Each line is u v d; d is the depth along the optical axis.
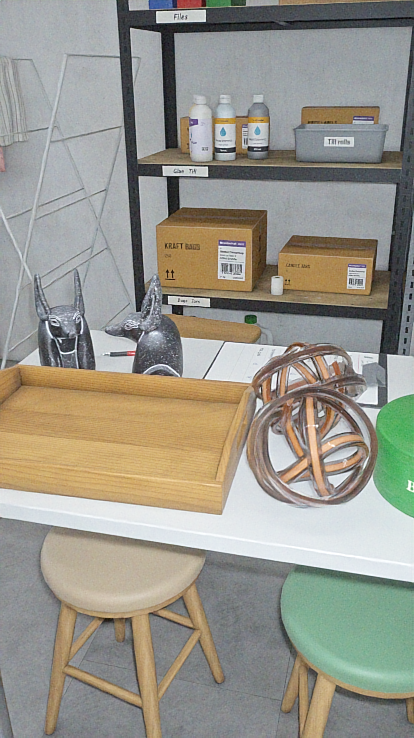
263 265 2.504
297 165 2.011
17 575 1.773
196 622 1.353
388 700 1.408
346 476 0.882
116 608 1.094
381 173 1.949
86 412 1.038
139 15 1.937
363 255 2.209
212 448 0.934
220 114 2.079
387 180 1.953
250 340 2.021
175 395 1.075
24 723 1.369
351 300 2.184
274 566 1.793
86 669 1.491
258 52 2.311
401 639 0.996
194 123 2.070
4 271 2.923
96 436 0.969
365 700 1.409
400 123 2.291
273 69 2.322
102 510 0.820
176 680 1.461
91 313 2.900
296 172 2.008
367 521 0.793
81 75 2.494
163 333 1.105
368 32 2.204
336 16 1.814
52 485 0.844
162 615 1.411
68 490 0.841
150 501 0.821
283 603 1.080
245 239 2.208
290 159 2.149
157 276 1.133
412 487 0.782
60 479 0.837
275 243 2.571
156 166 2.106
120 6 1.938
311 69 2.292
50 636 1.580
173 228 2.250
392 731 1.342
